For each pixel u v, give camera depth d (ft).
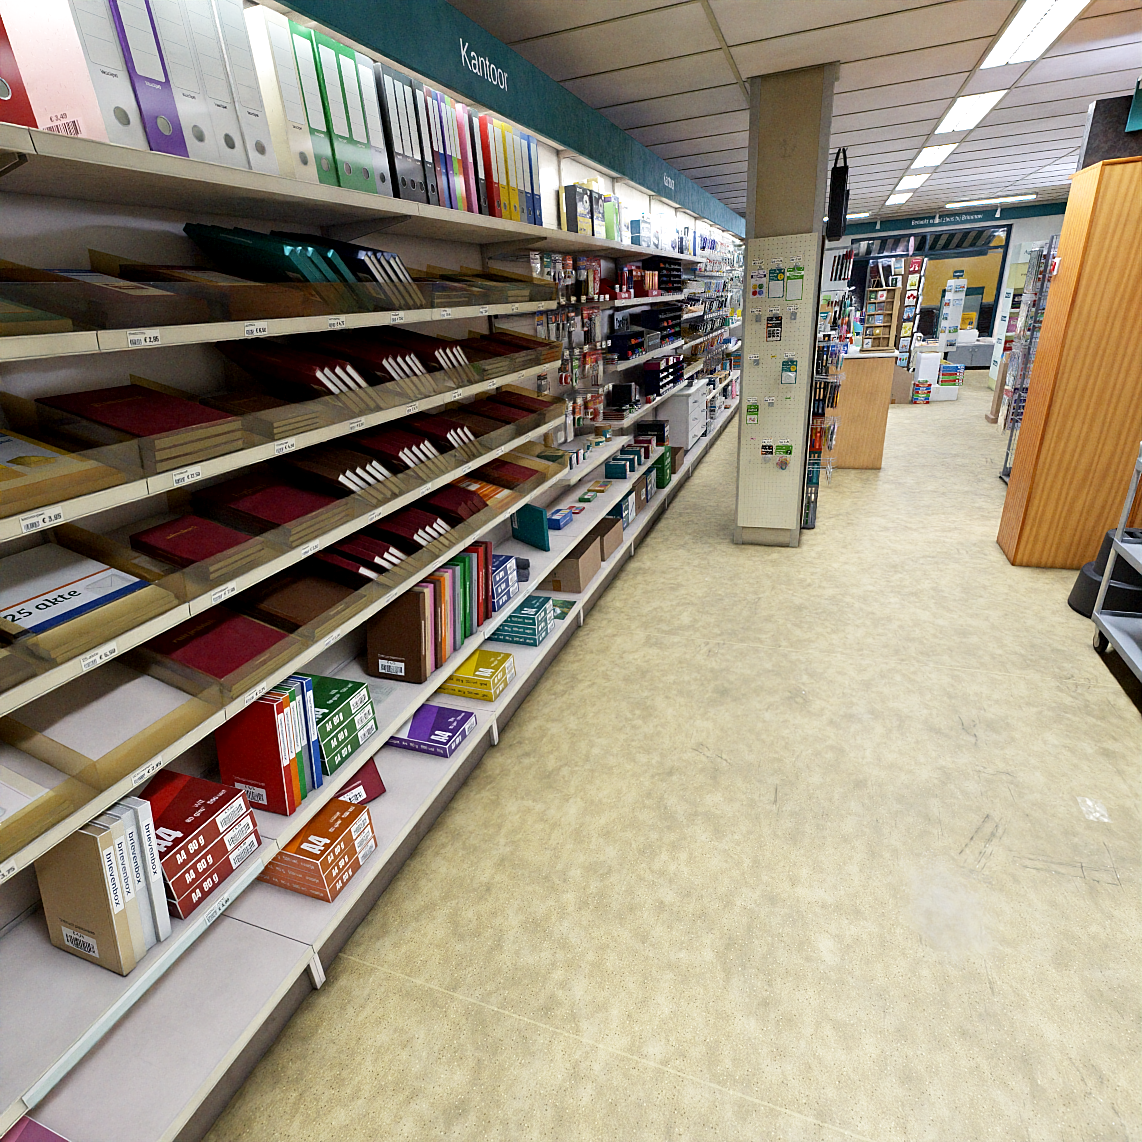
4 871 3.261
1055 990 5.109
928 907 5.857
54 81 3.482
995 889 5.979
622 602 12.167
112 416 3.971
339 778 5.515
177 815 4.456
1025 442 12.280
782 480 13.613
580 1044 4.984
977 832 6.601
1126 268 10.194
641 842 6.786
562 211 11.696
